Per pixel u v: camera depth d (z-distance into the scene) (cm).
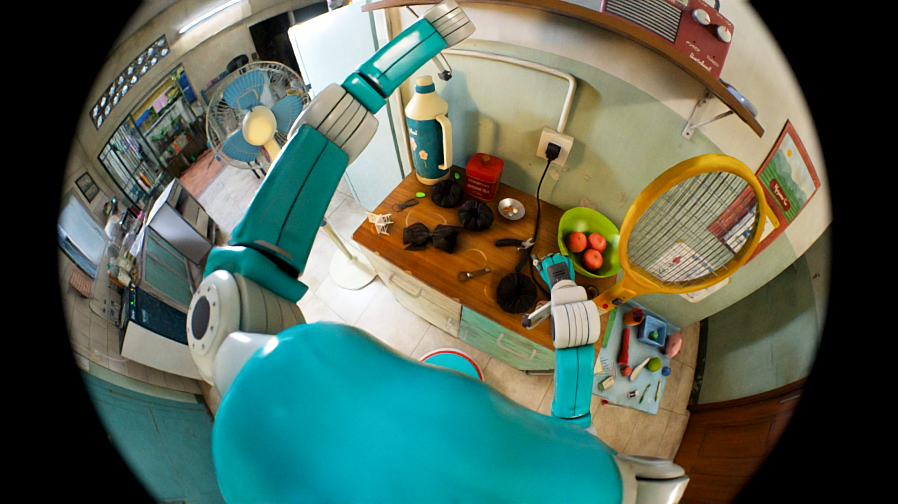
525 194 72.6
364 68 18.5
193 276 143.7
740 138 14.1
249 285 10.4
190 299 112.7
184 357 71.1
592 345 22.8
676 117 26.0
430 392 6.8
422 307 93.7
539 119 50.4
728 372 46.1
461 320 72.9
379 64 18.8
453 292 56.0
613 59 27.2
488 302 54.2
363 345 8.8
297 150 14.8
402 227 67.0
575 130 46.7
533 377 106.9
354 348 8.1
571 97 39.5
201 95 144.2
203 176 256.4
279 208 13.6
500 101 52.2
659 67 21.1
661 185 16.0
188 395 66.3
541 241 62.8
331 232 113.1
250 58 183.0
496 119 57.6
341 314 130.1
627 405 56.6
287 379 5.2
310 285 140.6
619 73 28.8
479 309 53.4
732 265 12.8
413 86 61.3
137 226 72.7
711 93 14.2
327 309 131.7
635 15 12.5
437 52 20.5
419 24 17.5
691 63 9.6
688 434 51.8
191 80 112.5
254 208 12.1
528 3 17.7
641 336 68.4
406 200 72.6
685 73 17.3
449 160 63.8
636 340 70.9
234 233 11.5
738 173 7.5
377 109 21.8
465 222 63.3
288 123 65.8
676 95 22.6
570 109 43.2
